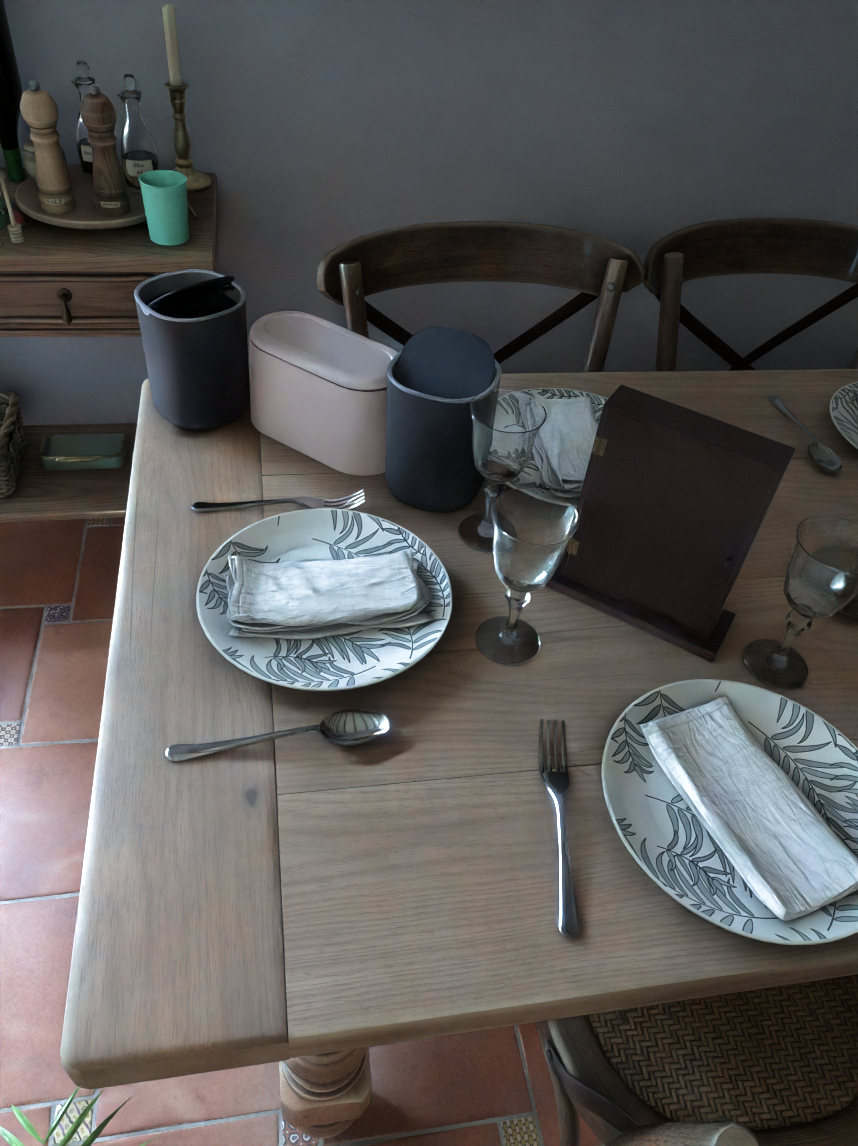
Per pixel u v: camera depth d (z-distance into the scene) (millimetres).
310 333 1105
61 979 1383
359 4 1584
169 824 753
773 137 1877
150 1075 642
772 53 1758
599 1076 925
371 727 837
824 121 1871
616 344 2173
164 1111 1266
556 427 1196
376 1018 655
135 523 1021
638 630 967
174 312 1149
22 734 1699
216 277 1125
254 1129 1260
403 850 754
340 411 1066
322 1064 1038
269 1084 1302
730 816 787
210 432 1161
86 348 1953
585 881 748
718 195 1947
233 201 1786
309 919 704
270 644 897
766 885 727
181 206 1445
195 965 671
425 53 1656
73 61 1573
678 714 866
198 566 980
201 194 1643
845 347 2294
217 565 955
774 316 2191
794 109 1843
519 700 882
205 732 823
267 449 1145
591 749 847
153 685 857
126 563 973
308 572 951
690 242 1521
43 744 1688
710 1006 985
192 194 1639
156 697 847
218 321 1055
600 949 707
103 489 1870
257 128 1699
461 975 682
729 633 976
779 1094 928
